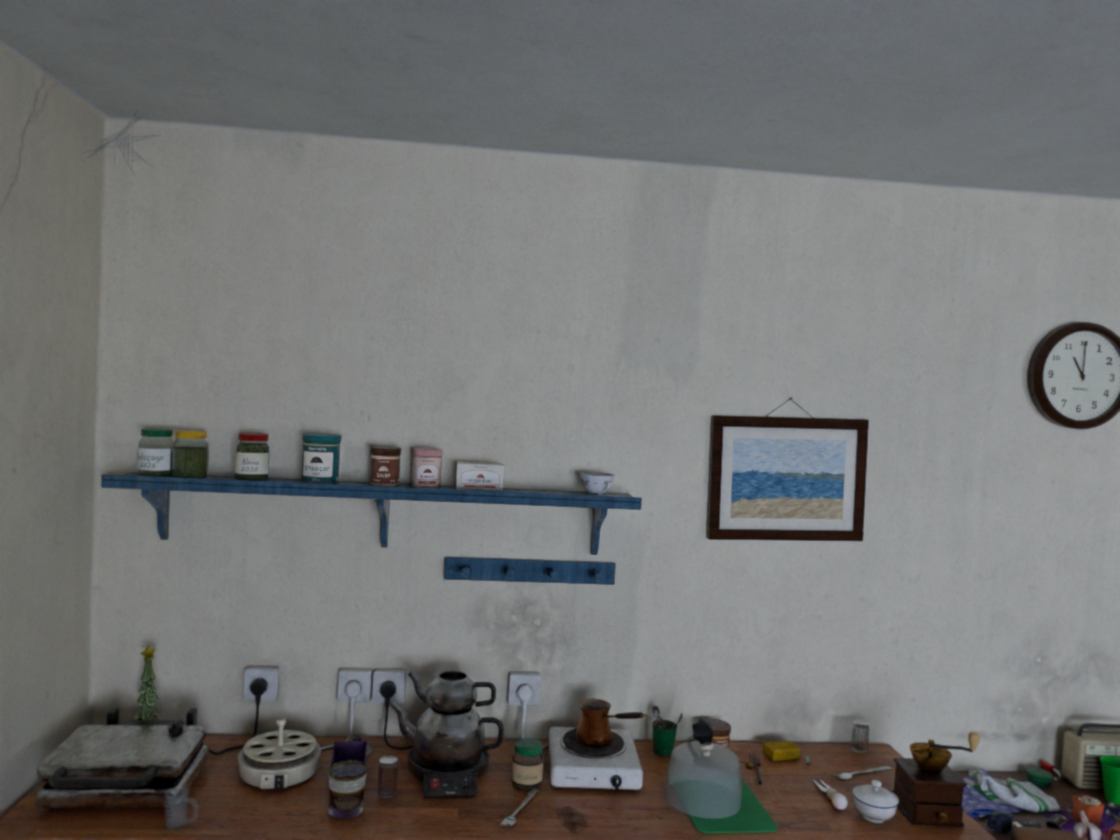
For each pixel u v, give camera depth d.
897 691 2.334
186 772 1.833
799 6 1.278
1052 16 1.268
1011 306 2.304
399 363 2.157
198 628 2.145
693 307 2.221
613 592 2.243
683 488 2.246
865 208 2.251
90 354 2.040
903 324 2.277
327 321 2.135
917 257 2.271
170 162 2.077
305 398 2.140
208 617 2.146
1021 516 2.340
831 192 2.240
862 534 2.273
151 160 2.073
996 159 2.001
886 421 2.288
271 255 2.112
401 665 2.199
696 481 2.248
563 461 2.210
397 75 1.663
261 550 2.149
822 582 2.297
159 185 2.078
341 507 2.163
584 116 1.854
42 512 1.851
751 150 2.038
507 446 2.194
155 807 1.778
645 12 1.329
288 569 2.158
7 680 1.744
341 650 2.182
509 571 2.109
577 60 1.539
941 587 2.329
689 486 2.247
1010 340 2.308
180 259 2.092
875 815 1.861
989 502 2.329
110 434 2.099
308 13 1.398
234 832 1.699
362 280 2.137
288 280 2.120
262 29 1.474
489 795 1.909
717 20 1.342
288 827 1.728
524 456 2.200
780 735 2.309
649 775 2.052
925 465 2.305
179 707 2.152
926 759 1.898
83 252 1.979
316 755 1.949
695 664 2.275
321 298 2.130
